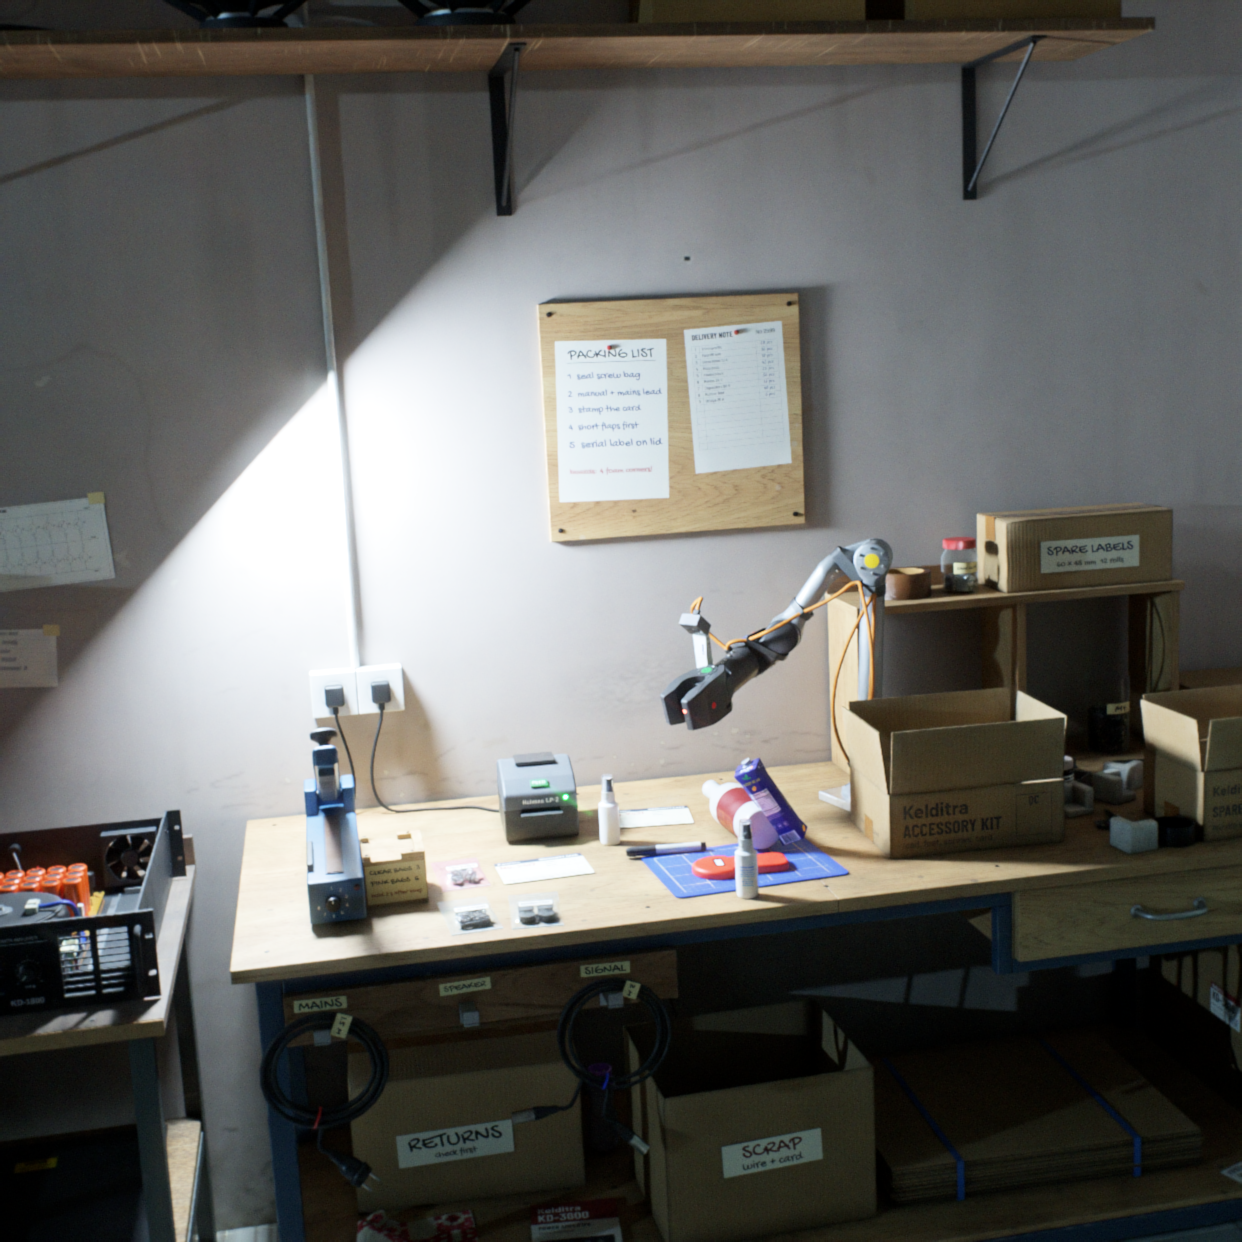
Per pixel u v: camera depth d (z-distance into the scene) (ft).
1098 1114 9.752
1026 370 10.789
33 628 9.792
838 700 10.667
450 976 8.038
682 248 10.200
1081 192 10.664
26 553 9.708
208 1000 10.379
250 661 10.083
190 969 10.323
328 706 10.019
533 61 9.426
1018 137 10.518
